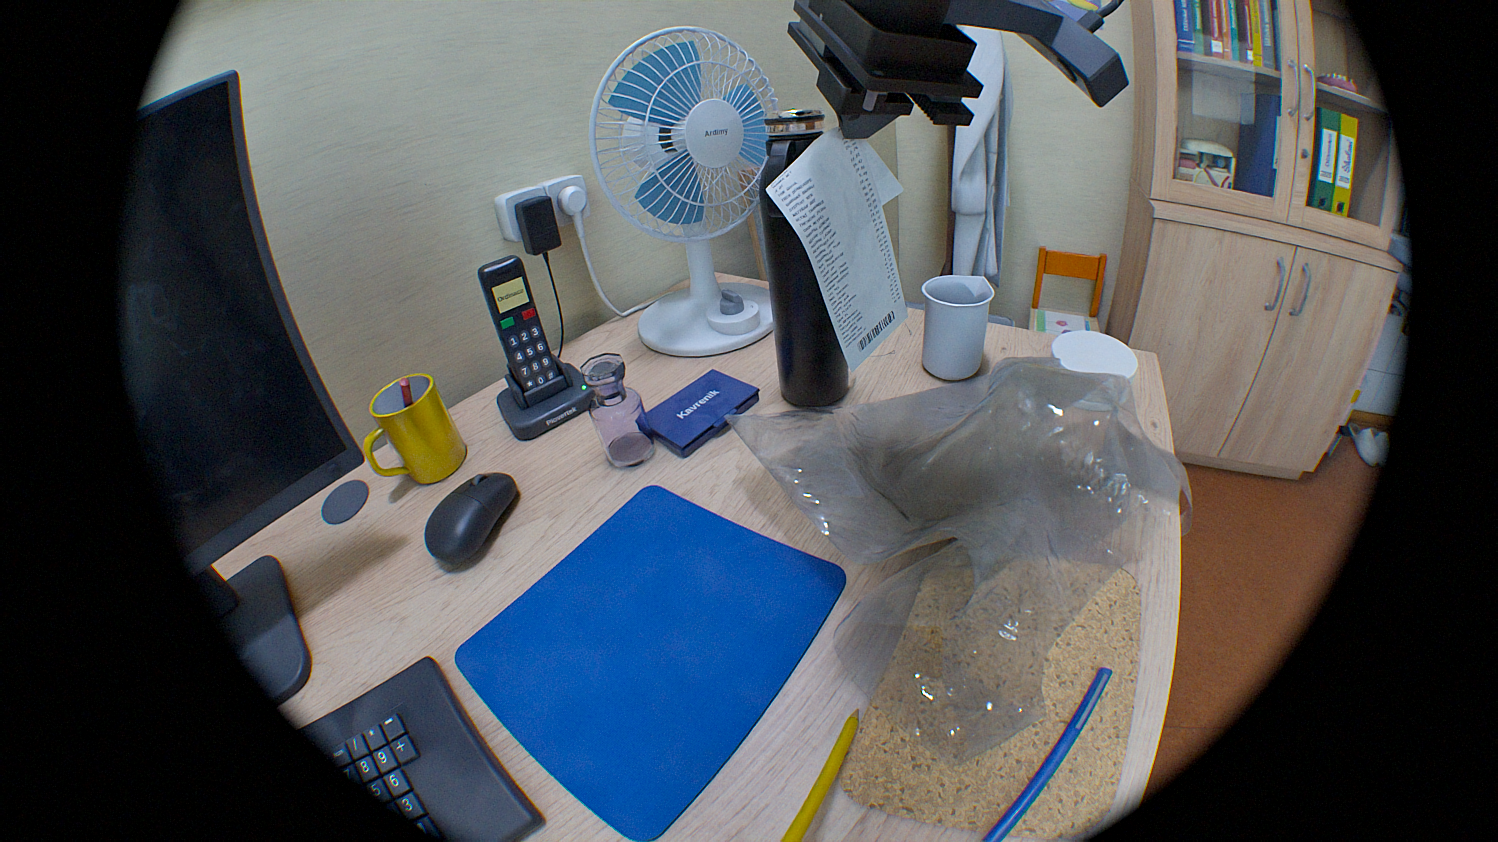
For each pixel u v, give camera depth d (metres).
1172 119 0.766
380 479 0.349
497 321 0.413
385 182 0.406
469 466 0.382
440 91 0.438
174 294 0.116
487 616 0.228
